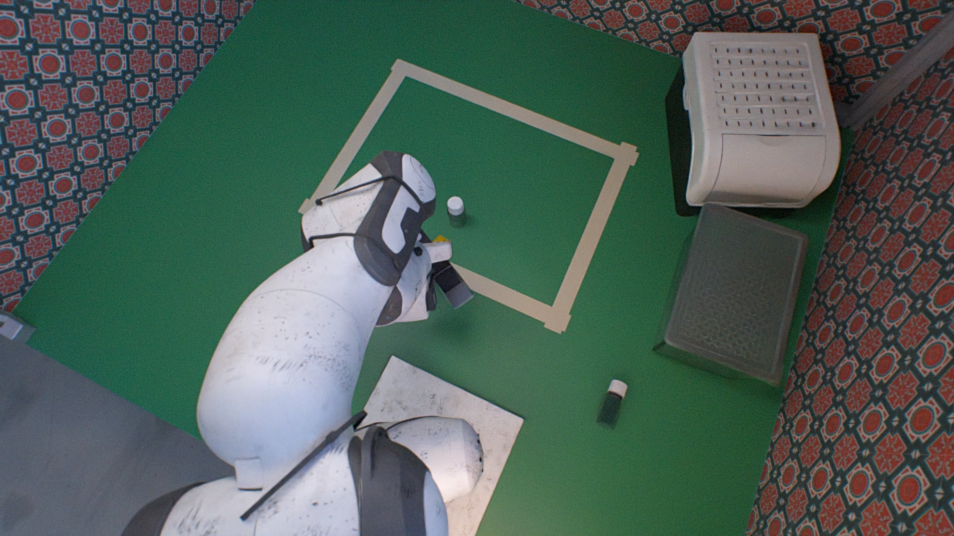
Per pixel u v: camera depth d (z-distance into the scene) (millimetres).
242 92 1296
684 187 1103
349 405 380
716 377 1038
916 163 912
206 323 1097
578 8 1306
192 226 1175
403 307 613
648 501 964
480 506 954
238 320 378
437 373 1052
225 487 339
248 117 1271
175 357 1074
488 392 1037
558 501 967
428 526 325
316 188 1201
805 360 996
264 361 333
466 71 1304
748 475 976
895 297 810
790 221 1148
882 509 654
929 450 622
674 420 1012
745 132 985
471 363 1057
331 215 610
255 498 324
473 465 636
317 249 458
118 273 1140
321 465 333
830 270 1051
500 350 1065
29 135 1007
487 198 1183
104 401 1747
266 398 322
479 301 1101
